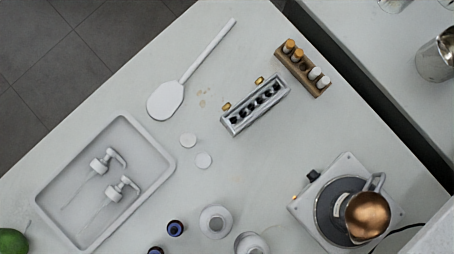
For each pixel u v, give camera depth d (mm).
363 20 1038
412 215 997
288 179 1000
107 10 1953
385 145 1011
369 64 1028
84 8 1952
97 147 995
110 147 995
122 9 1955
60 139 999
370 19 1039
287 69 1023
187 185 995
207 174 998
